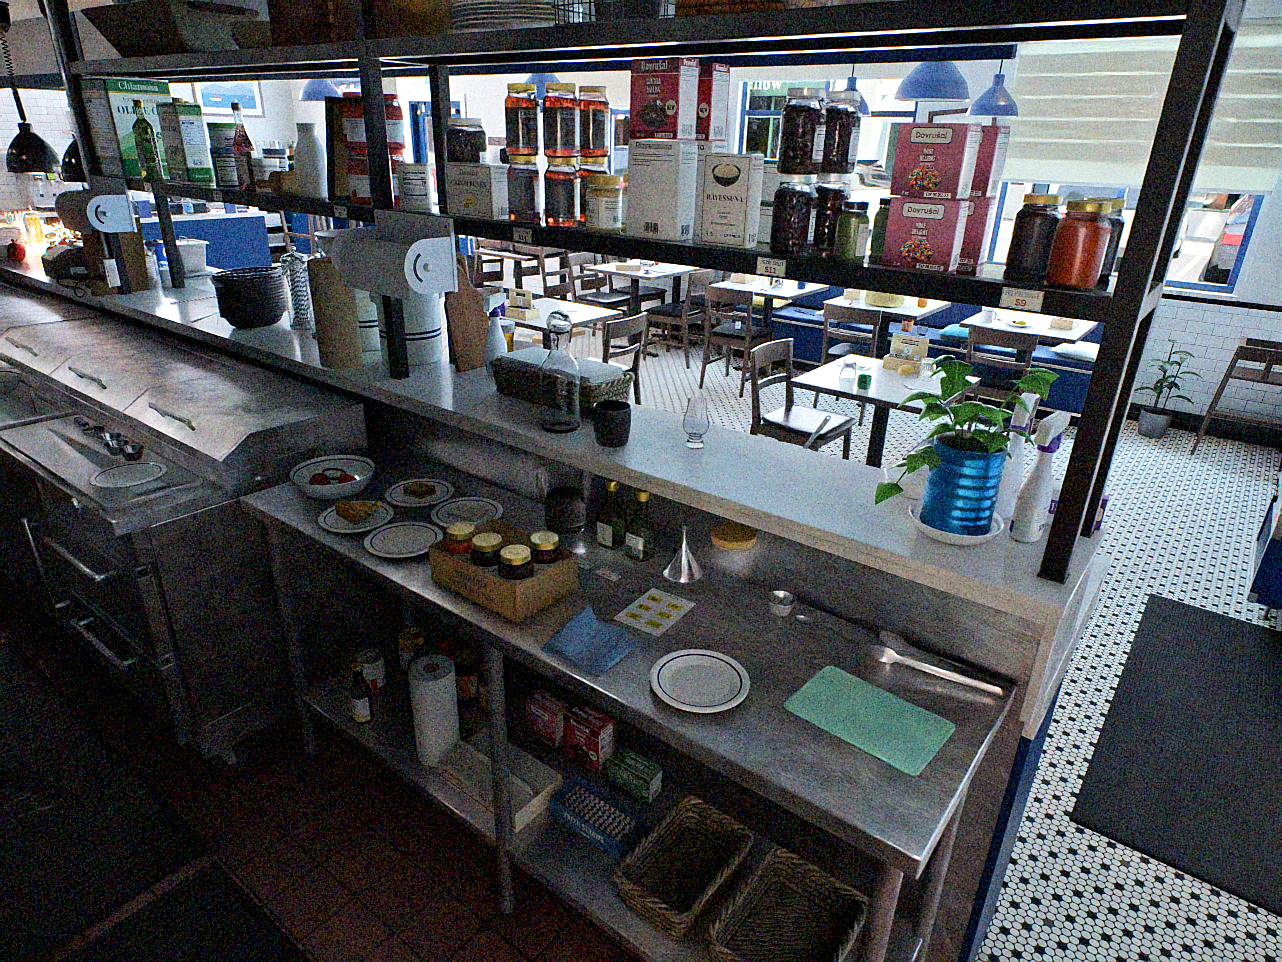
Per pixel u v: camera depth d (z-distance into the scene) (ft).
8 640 9.873
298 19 6.835
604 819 6.352
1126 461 16.578
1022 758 4.962
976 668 4.967
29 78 17.332
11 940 6.234
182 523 6.738
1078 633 5.561
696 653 4.914
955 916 5.651
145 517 6.485
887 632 5.114
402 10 6.237
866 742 4.297
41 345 9.626
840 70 20.688
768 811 6.482
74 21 15.267
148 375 8.526
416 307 7.842
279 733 8.485
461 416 6.735
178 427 7.437
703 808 6.247
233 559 7.193
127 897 6.607
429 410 7.069
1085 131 17.866
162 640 6.886
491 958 6.236
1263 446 17.656
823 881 5.692
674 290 24.638
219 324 9.490
